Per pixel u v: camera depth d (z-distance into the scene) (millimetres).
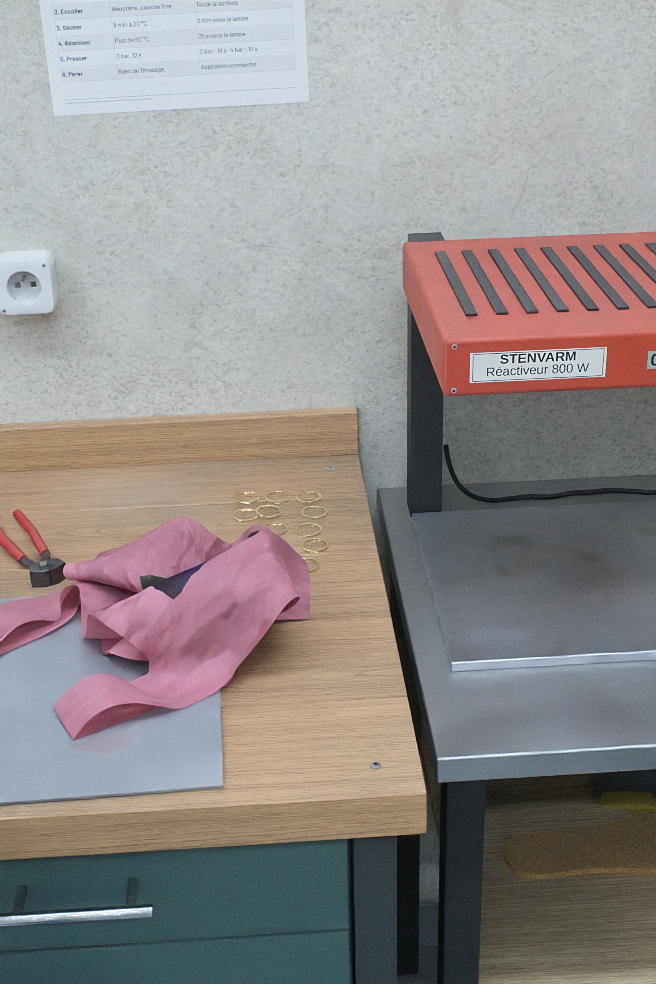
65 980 1222
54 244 1567
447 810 1287
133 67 1481
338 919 1210
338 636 1303
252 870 1177
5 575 1430
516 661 1345
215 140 1524
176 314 1615
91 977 1223
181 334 1627
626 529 1590
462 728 1260
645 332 1215
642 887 1590
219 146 1528
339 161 1544
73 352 1629
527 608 1432
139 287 1597
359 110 1520
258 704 1204
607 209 1591
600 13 1488
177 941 1213
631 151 1561
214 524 1526
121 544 1488
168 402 1667
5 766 1123
